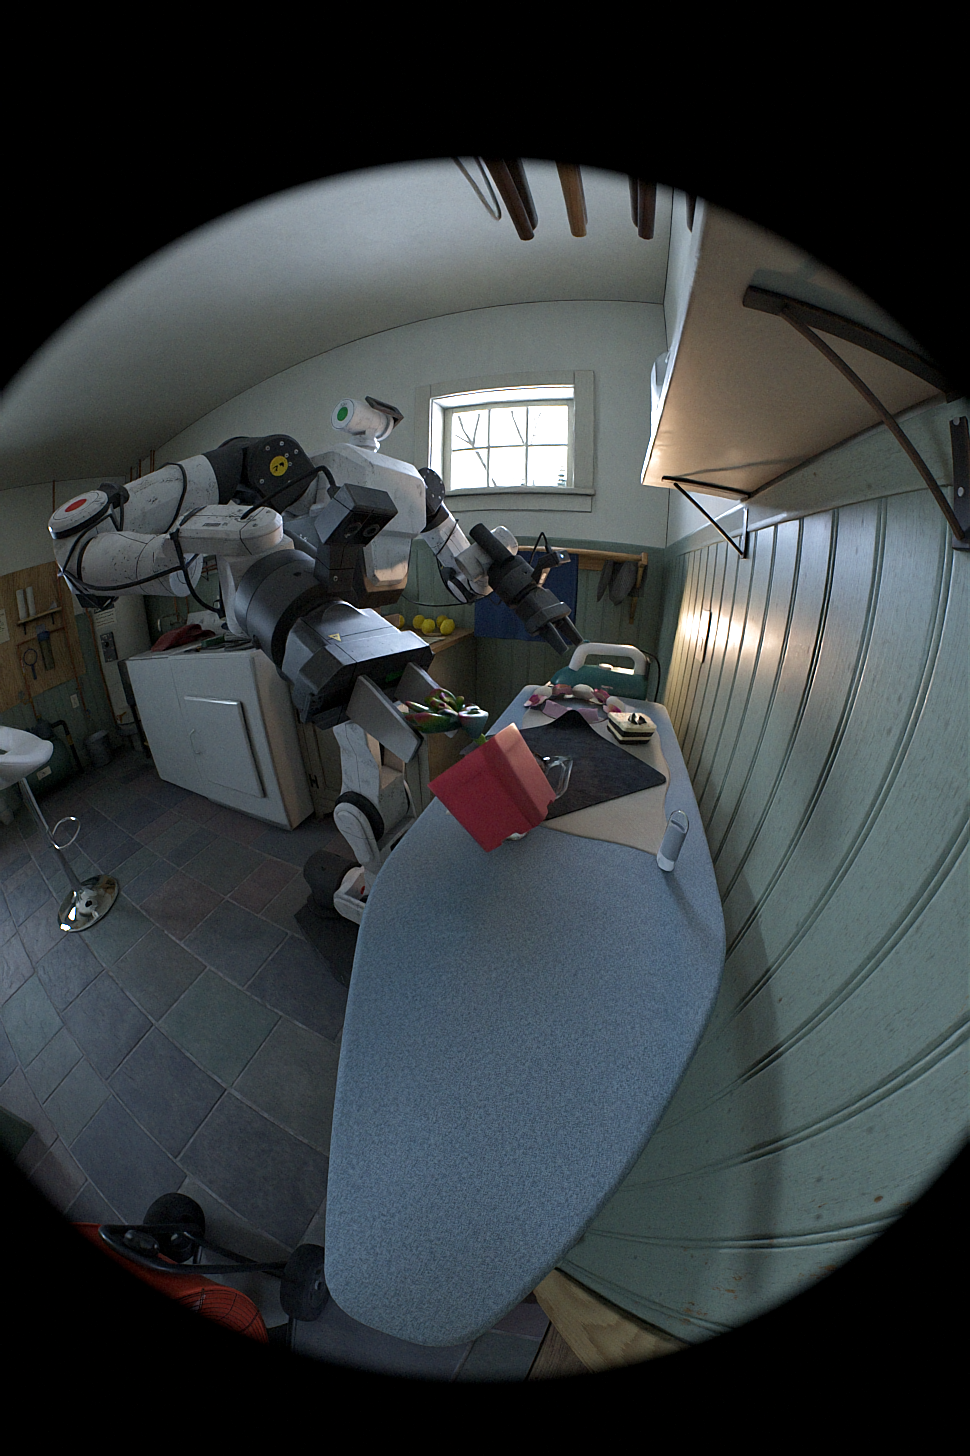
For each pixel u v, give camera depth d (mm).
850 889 195
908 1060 83
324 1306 227
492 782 222
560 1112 190
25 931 908
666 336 854
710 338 116
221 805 1935
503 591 686
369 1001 265
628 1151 159
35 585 1520
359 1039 235
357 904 1032
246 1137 610
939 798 120
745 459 300
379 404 497
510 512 1495
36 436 675
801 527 286
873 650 191
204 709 1565
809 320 58
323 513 213
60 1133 338
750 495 419
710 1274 93
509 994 277
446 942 322
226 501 381
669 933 323
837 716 246
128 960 1005
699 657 758
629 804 518
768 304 62
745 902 377
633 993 271
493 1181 149
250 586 247
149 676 1715
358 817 844
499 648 1818
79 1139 364
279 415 1475
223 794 1872
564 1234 114
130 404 994
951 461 60
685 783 571
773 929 296
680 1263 131
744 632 496
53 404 551
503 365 1135
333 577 246
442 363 1184
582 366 1052
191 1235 267
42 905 1073
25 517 1187
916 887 127
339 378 1307
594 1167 153
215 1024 896
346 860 1163
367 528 229
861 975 153
